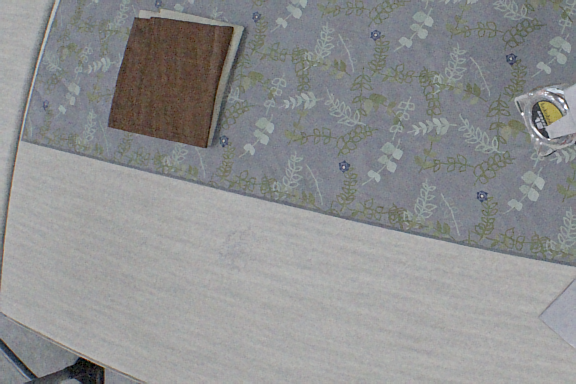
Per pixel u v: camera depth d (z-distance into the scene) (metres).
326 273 0.631
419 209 0.635
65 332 0.627
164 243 0.635
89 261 0.634
